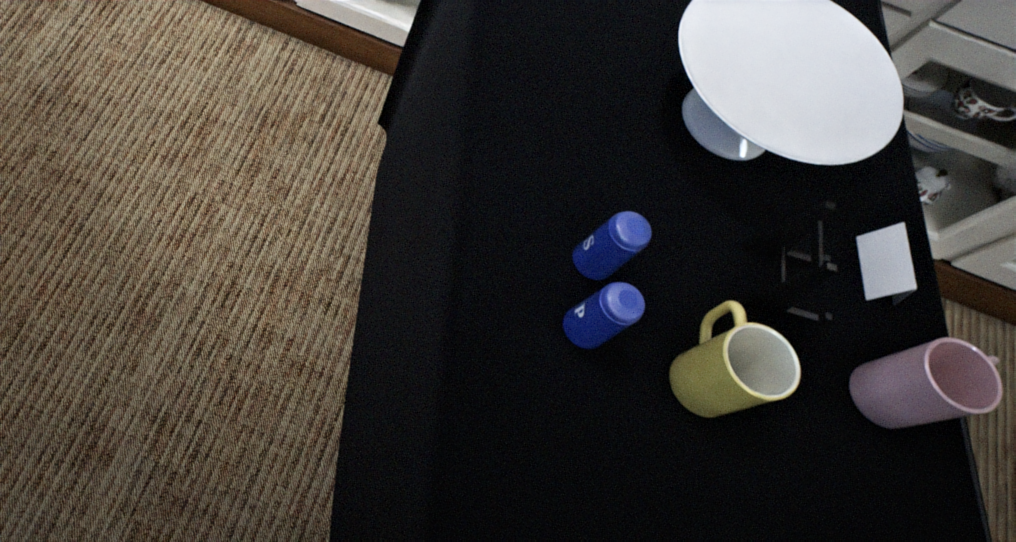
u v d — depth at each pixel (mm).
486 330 786
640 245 747
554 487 729
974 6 1176
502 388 762
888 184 921
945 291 1734
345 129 1767
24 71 1739
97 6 1837
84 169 1654
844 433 784
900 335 837
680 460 754
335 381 1521
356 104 1800
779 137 800
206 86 1775
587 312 747
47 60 1758
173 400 1472
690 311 823
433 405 786
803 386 801
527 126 898
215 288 1574
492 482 723
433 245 949
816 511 747
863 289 858
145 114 1727
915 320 846
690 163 904
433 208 995
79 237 1588
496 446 738
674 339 807
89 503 1380
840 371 813
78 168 1653
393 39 1740
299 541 1391
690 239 861
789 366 710
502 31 954
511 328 790
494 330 787
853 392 795
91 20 1818
